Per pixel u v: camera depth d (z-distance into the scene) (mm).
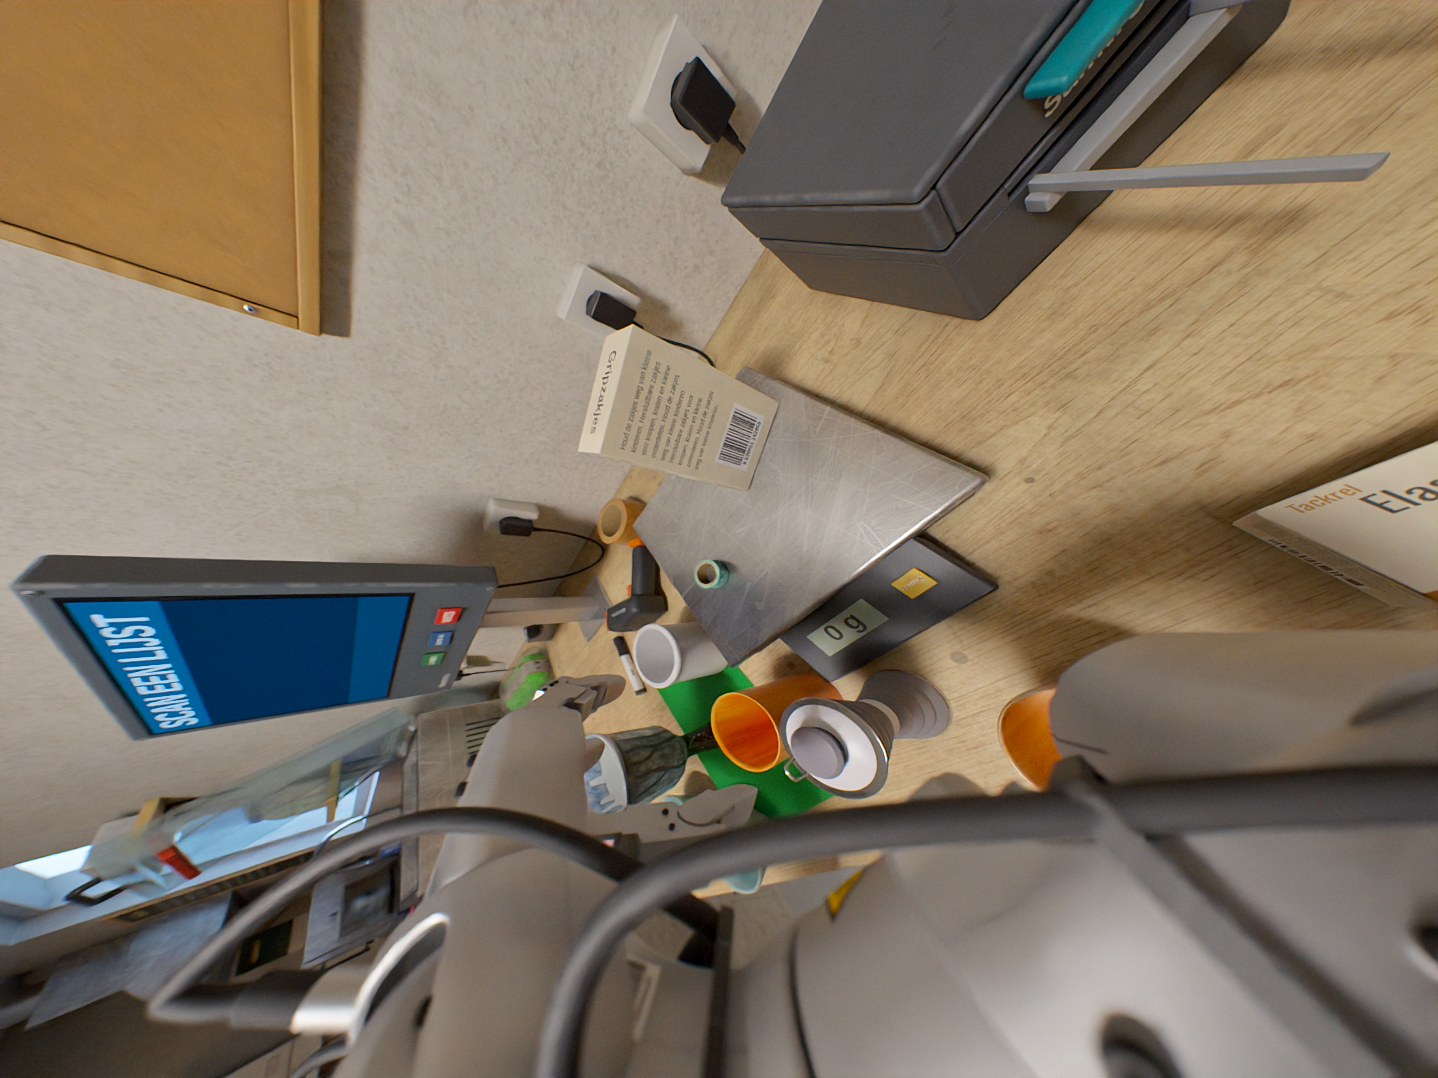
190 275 320
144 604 316
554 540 784
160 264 310
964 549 295
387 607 432
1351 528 153
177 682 398
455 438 532
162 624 338
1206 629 207
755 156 295
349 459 499
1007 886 50
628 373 272
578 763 139
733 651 391
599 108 343
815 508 334
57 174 263
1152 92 192
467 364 465
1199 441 214
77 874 1544
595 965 54
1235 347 208
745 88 369
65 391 353
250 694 459
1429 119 174
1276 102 205
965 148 192
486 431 542
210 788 1040
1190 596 212
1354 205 186
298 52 259
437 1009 65
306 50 260
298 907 2789
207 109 265
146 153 269
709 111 331
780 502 364
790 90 273
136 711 409
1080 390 253
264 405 419
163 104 258
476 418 522
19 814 810
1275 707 54
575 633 818
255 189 299
